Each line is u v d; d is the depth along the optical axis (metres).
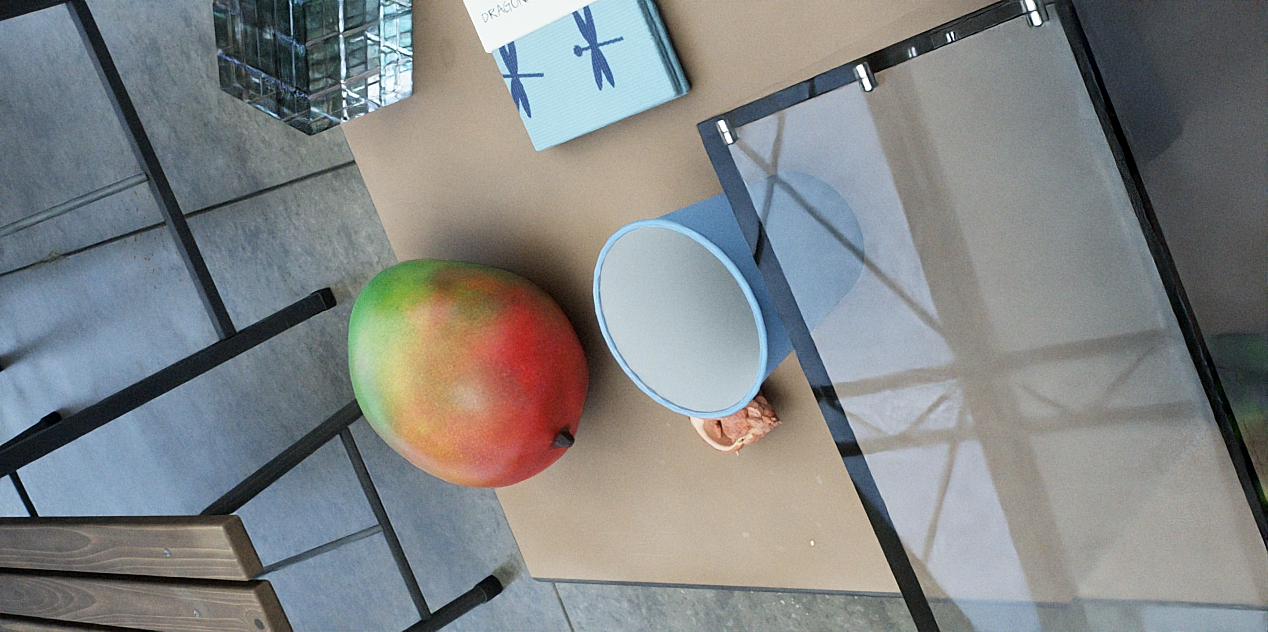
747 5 0.501
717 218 0.467
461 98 0.616
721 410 0.478
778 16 0.494
